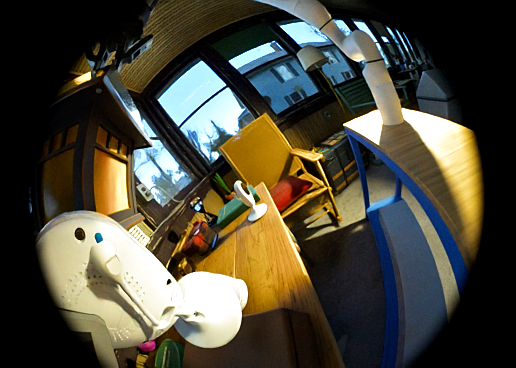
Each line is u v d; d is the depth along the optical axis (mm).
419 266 175
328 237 911
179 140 1264
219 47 781
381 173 878
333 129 1382
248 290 196
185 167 1301
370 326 254
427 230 289
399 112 163
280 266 201
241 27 620
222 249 361
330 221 1010
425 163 85
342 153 969
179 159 1251
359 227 762
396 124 193
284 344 53
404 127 162
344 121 1330
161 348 88
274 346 54
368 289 424
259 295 176
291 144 1443
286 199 826
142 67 514
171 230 599
